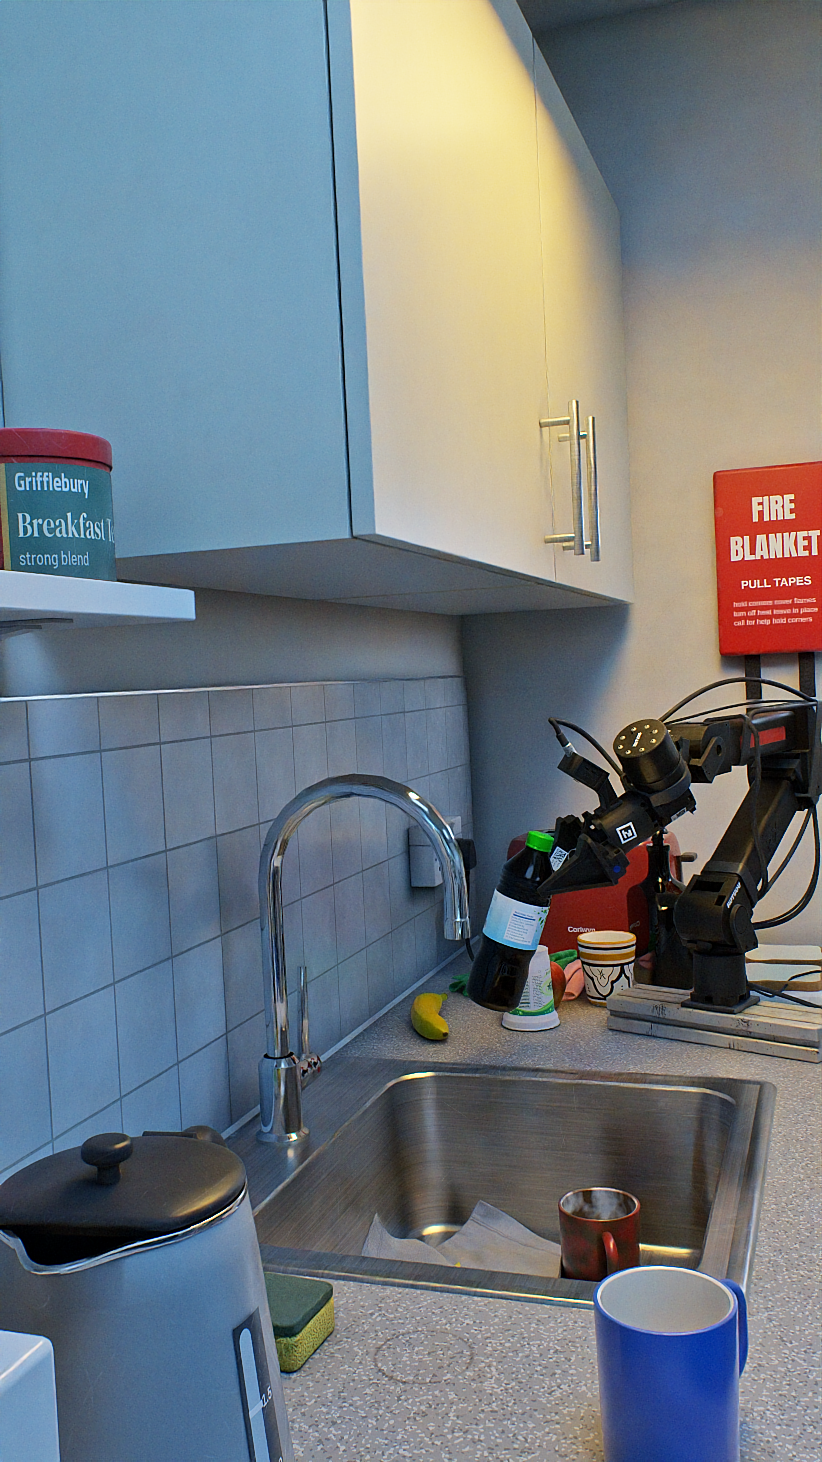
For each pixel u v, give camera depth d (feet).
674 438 6.649
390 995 5.700
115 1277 1.772
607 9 6.555
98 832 3.502
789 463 6.472
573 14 6.589
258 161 2.938
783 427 6.471
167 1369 1.790
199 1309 1.826
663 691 6.742
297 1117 4.055
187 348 3.024
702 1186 4.363
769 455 6.501
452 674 6.886
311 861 4.899
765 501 6.387
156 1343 1.787
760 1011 4.849
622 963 5.475
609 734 6.848
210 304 2.998
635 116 6.620
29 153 3.133
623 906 6.160
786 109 6.380
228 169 2.964
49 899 3.276
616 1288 2.424
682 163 6.558
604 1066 4.691
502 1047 4.989
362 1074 4.706
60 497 2.683
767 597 6.412
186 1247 1.826
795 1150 3.803
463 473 3.610
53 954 3.286
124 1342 1.773
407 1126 4.649
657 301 6.638
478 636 7.053
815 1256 3.123
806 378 6.422
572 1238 3.996
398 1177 4.578
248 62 2.932
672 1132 4.406
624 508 6.397
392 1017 5.506
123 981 3.599
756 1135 3.904
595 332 5.749
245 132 2.945
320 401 2.922
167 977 3.833
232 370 2.989
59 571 2.684
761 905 6.641
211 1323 1.837
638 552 6.743
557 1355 2.728
